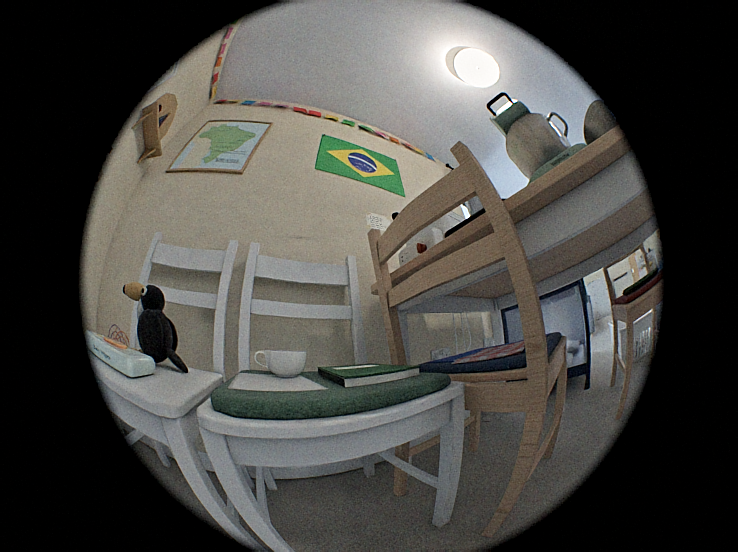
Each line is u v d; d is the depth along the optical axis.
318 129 1.054
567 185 0.175
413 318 0.910
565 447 0.186
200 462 0.081
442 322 0.999
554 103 0.569
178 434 0.074
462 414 0.268
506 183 2.031
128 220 0.285
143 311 0.199
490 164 1.773
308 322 0.673
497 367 0.291
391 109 1.244
